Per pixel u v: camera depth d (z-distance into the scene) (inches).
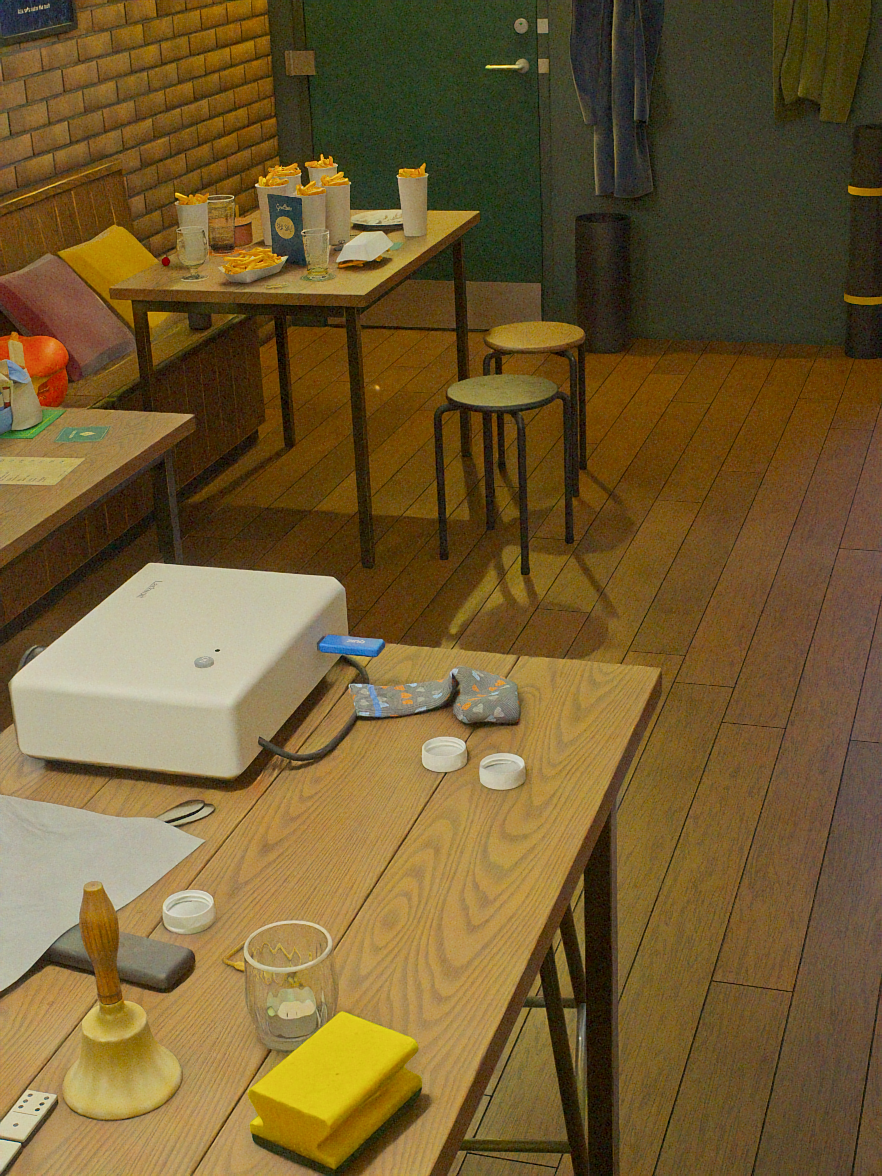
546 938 56.46
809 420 230.35
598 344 263.43
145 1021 48.91
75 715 65.08
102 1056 48.35
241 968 54.33
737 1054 112.66
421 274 277.25
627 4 247.21
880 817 138.51
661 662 165.84
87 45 218.39
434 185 271.30
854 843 135.18
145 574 74.05
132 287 184.31
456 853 60.19
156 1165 46.57
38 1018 52.68
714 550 190.72
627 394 244.36
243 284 183.38
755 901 128.52
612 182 257.43
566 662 73.58
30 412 139.89
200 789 65.05
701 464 216.42
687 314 267.11
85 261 210.61
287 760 66.86
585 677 72.21
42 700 65.26
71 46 214.80
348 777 65.39
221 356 217.57
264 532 201.66
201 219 190.72
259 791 64.72
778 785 143.81
